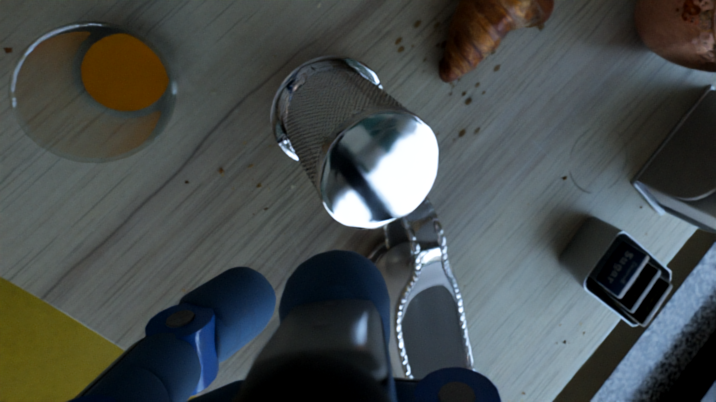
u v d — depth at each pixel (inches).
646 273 18.12
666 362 32.82
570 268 18.74
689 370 33.24
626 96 19.56
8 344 23.95
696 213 18.31
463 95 17.34
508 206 18.55
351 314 3.08
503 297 19.03
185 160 14.76
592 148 19.40
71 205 13.99
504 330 19.25
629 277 17.57
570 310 20.14
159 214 14.74
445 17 16.72
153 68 13.81
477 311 18.74
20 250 13.76
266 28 14.96
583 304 20.31
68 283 14.24
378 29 16.05
